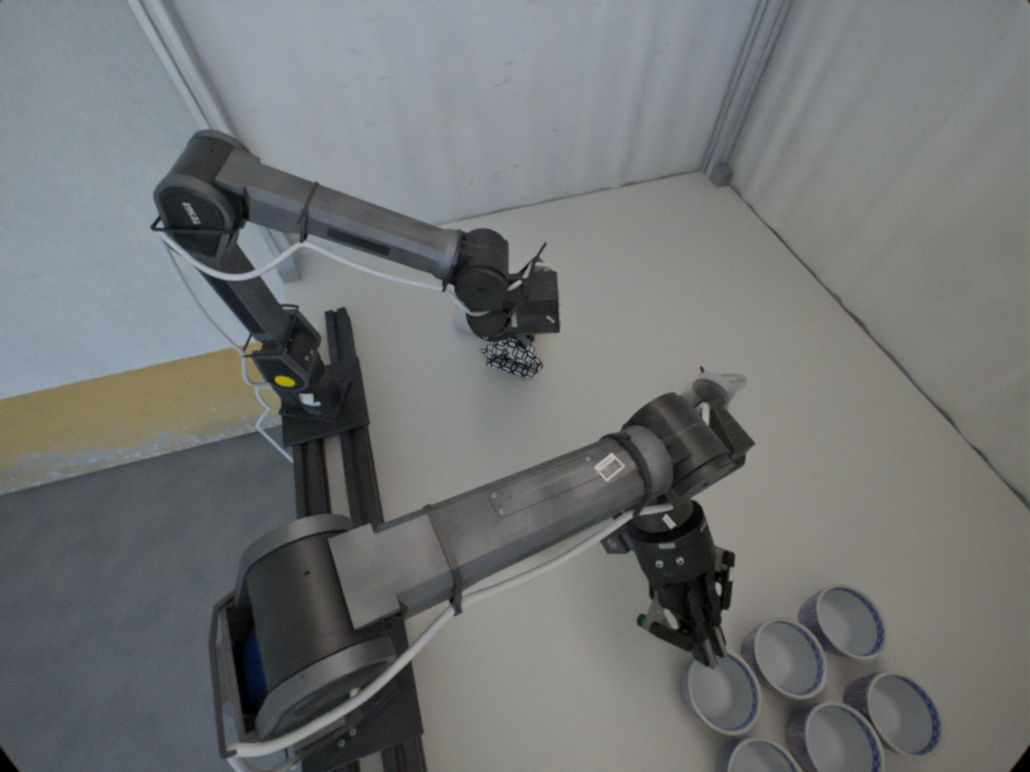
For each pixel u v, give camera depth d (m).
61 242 0.989
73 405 1.380
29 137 0.824
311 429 0.744
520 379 0.849
